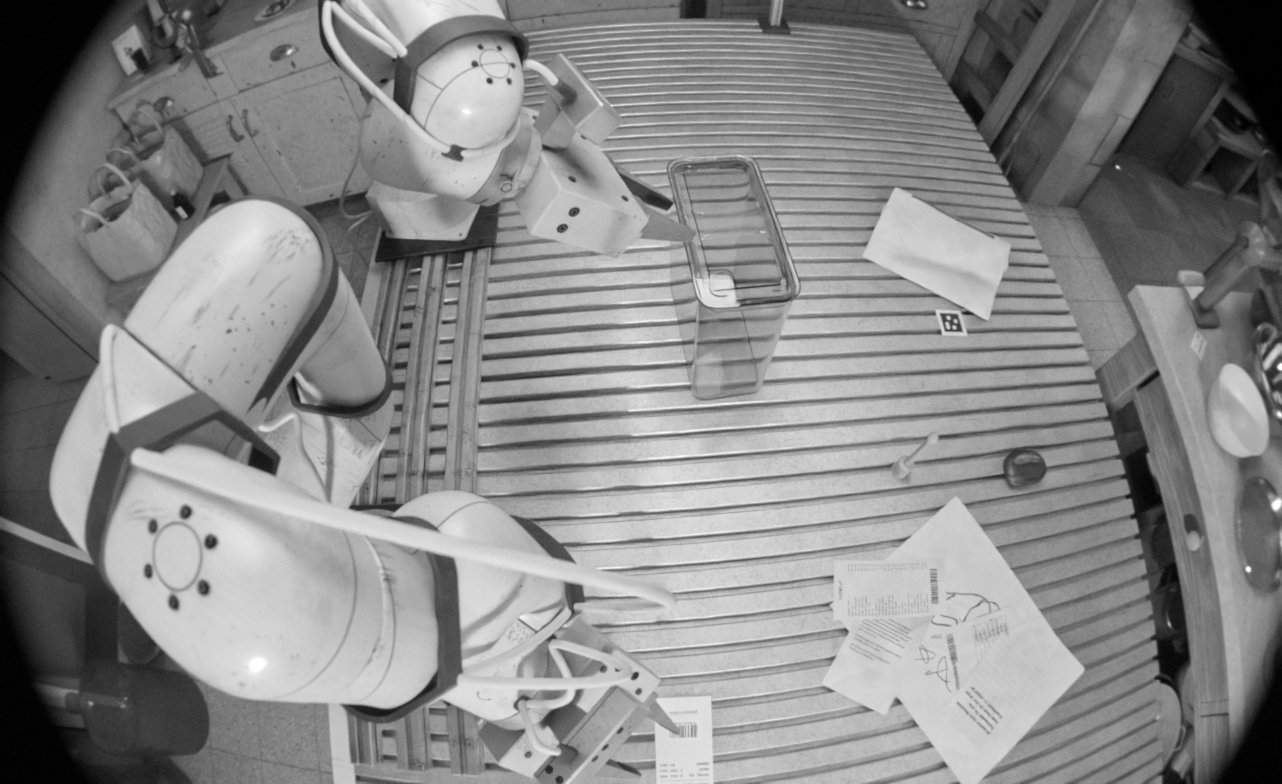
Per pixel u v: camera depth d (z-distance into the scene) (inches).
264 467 8.26
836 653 23.23
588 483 26.45
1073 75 58.21
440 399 28.16
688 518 25.79
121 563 5.01
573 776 13.46
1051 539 25.34
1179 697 35.83
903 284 30.95
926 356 29.07
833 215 32.94
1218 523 23.26
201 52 43.96
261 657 5.28
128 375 6.11
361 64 12.63
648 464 27.30
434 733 22.15
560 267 31.30
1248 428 24.41
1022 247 32.50
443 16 10.76
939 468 26.57
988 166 35.62
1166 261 75.20
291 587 5.66
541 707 13.67
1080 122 61.32
